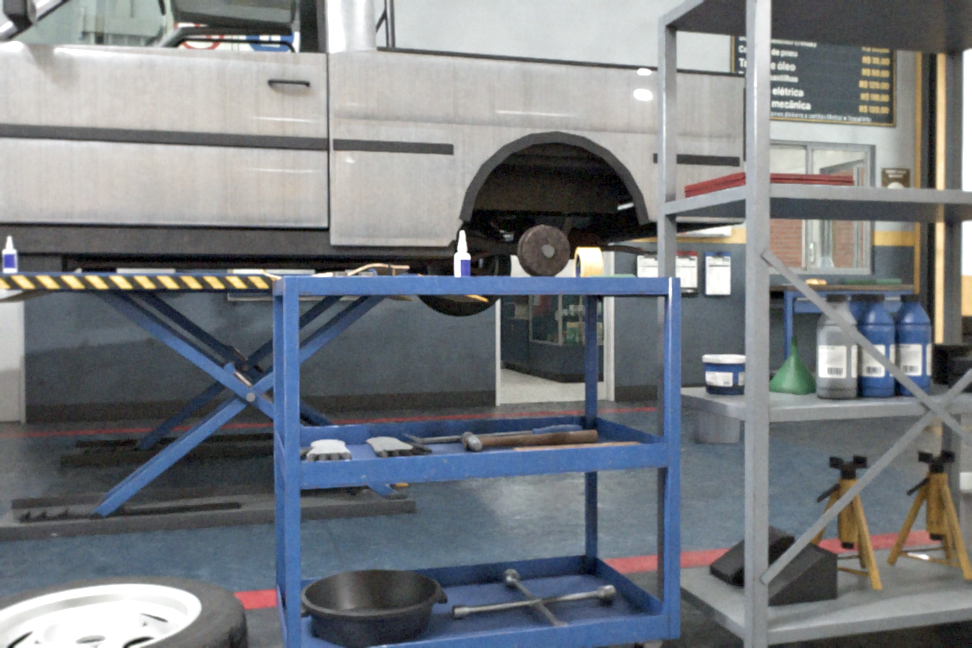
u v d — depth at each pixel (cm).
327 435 209.1
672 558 183.8
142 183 317.3
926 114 737.9
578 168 374.8
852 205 196.3
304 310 627.5
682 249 706.5
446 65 346.6
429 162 345.5
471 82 349.3
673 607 184.1
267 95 328.4
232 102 325.0
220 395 613.3
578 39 678.6
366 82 338.1
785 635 184.3
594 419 225.3
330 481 164.5
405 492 342.1
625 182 367.2
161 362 602.4
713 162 378.6
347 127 337.0
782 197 181.7
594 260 200.3
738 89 381.7
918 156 761.0
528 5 667.1
